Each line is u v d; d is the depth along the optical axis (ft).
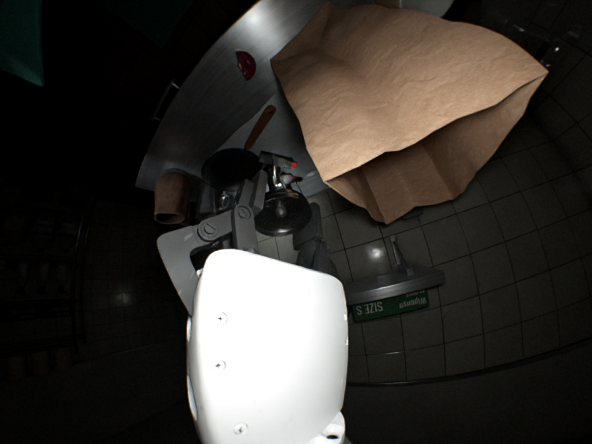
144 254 4.373
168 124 0.816
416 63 0.165
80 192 2.187
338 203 1.987
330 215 2.043
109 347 2.342
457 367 0.916
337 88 0.320
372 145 0.278
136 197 4.405
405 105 0.229
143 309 3.750
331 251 1.981
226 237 0.278
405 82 0.204
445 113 0.164
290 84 0.435
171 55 1.231
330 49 0.364
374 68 0.256
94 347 1.991
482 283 0.954
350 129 0.306
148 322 3.730
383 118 0.282
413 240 1.460
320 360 0.205
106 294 2.827
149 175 1.218
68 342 1.358
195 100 0.728
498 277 0.851
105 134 1.866
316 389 0.173
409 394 1.127
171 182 1.202
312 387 0.171
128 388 2.208
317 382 0.181
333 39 0.331
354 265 1.807
